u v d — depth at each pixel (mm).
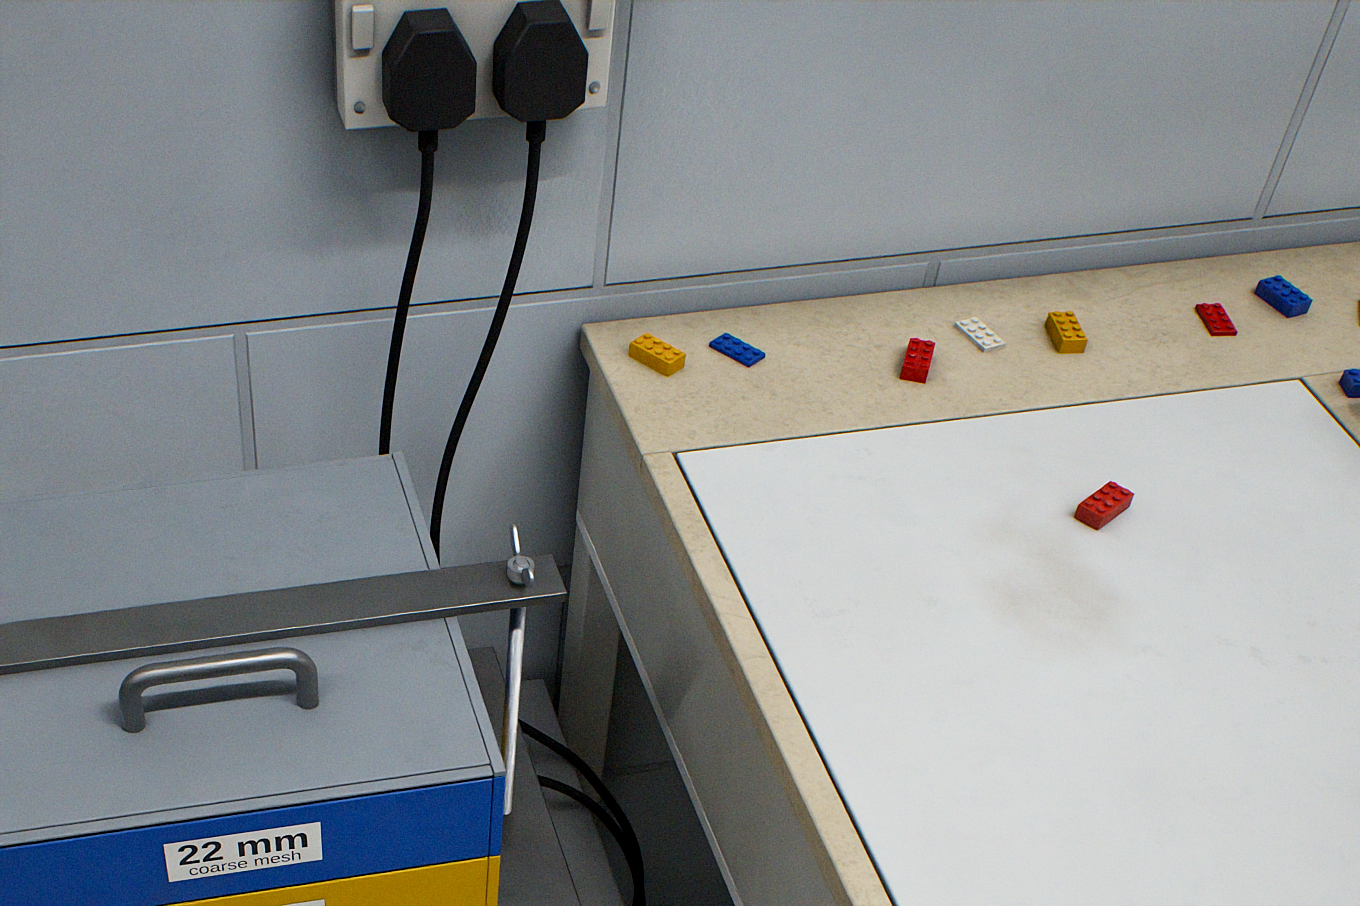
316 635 848
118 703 816
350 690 823
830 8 996
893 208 1104
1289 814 851
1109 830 842
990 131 1077
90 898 799
